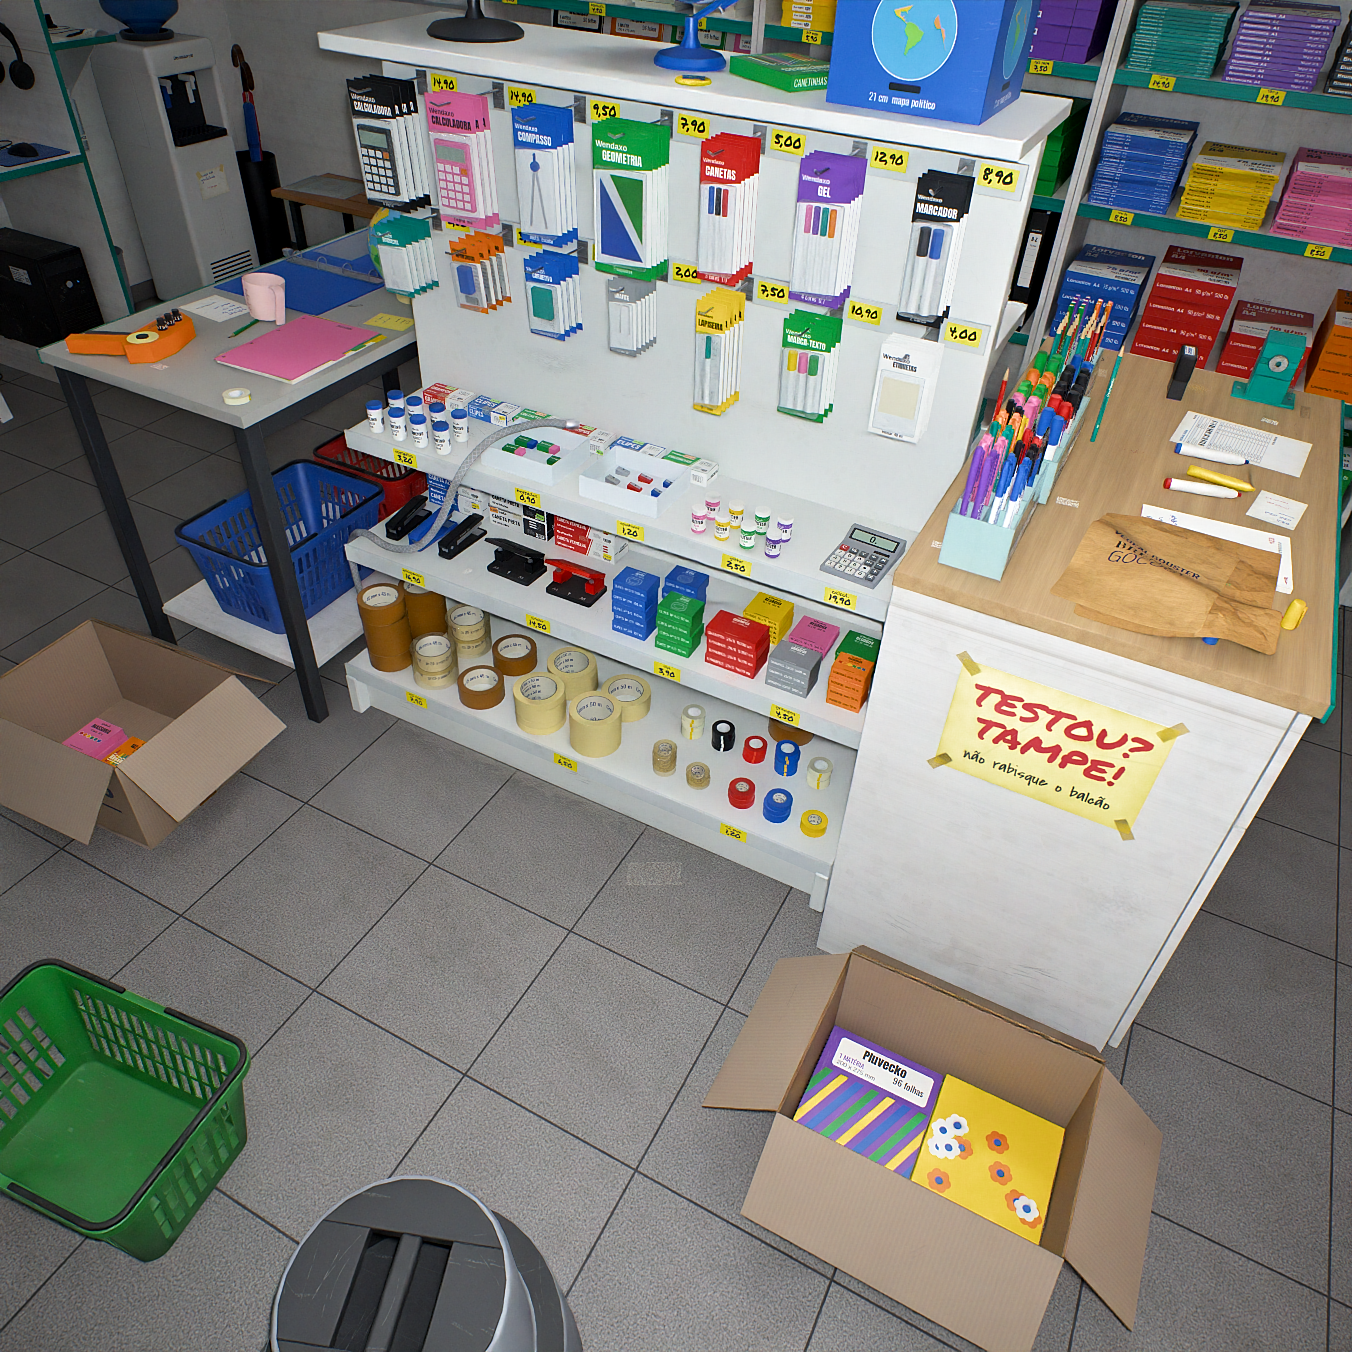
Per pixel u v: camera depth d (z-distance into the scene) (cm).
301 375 203.0
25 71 325.1
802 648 193.5
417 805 224.8
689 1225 160.2
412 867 211.7
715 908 207.0
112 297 372.8
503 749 232.4
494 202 184.0
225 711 214.7
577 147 181.4
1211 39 255.9
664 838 220.6
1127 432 179.3
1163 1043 188.0
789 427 193.0
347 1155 166.2
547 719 220.9
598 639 203.5
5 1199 158.8
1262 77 255.4
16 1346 144.0
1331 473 170.7
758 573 183.1
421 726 242.9
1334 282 301.9
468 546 226.4
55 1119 168.3
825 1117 169.5
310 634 247.2
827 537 189.7
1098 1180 146.4
